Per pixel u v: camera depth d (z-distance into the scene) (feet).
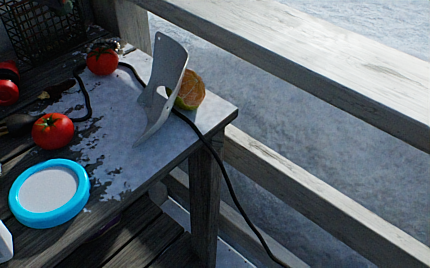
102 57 2.123
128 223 3.534
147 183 1.683
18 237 1.450
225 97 3.931
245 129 3.780
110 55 2.148
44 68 2.250
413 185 2.905
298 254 3.533
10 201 1.490
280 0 6.280
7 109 1.974
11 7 1.955
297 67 1.612
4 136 1.832
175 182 3.632
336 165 3.254
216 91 3.993
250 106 3.796
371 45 1.746
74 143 1.820
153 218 3.593
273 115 3.655
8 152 1.759
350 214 2.166
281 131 3.564
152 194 4.195
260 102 3.760
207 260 3.215
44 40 2.404
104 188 1.635
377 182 3.048
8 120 1.791
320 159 3.343
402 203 2.934
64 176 1.606
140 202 3.710
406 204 2.919
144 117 1.974
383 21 5.962
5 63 2.032
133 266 3.234
